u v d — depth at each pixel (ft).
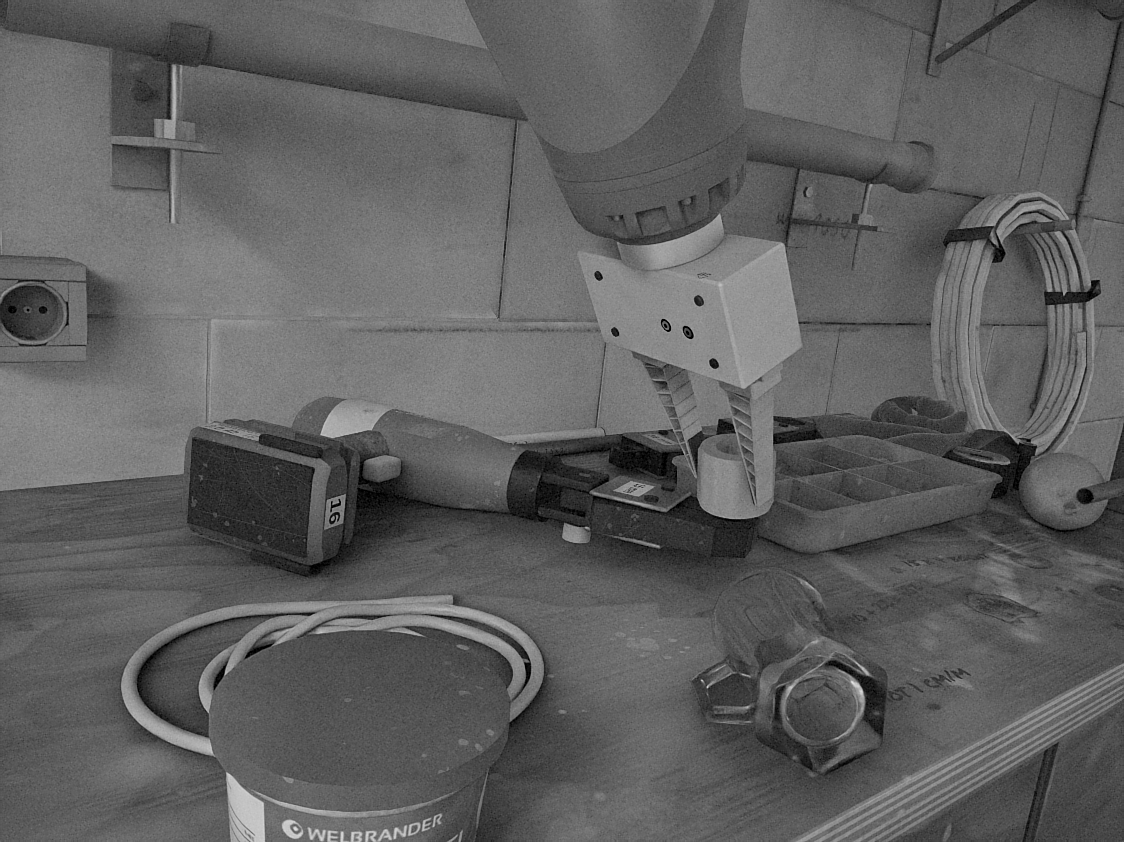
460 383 3.067
